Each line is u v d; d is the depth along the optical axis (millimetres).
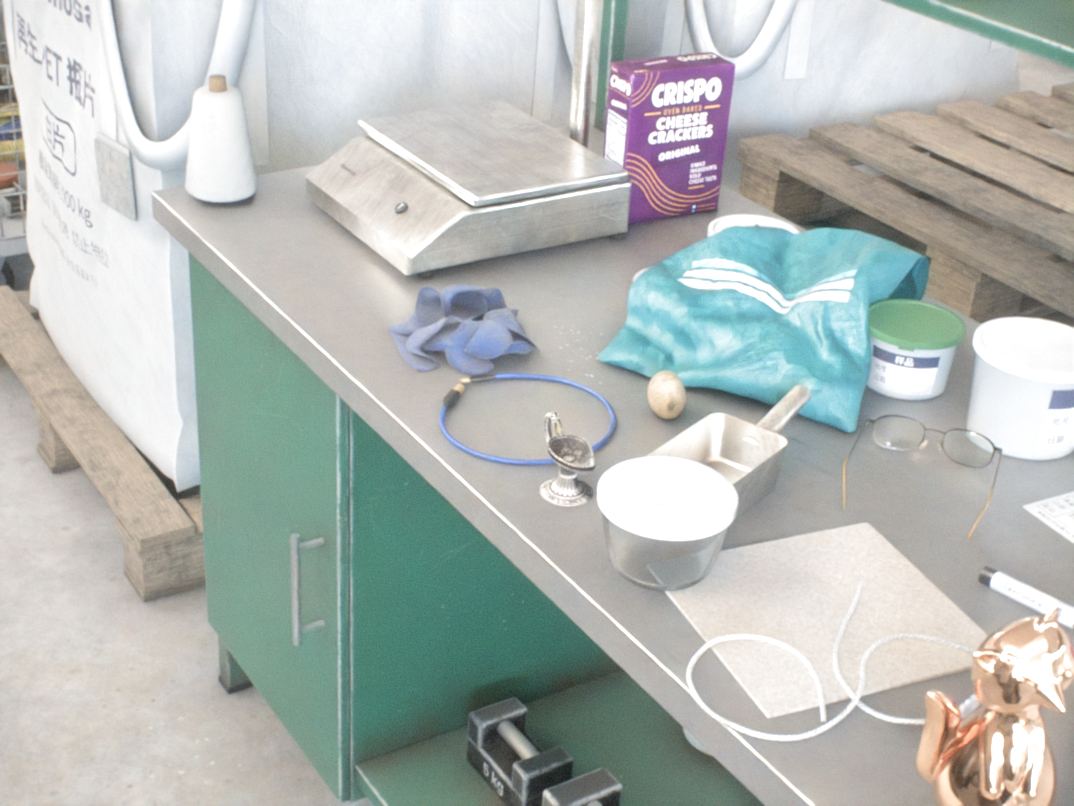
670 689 1348
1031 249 2630
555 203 2061
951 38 3382
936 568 1503
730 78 2168
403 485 2036
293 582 2066
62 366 3273
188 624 2772
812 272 1874
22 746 2480
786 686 1330
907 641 1393
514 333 1853
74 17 2728
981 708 1166
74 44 2757
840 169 2860
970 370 1869
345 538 2026
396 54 2699
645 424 1716
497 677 2282
